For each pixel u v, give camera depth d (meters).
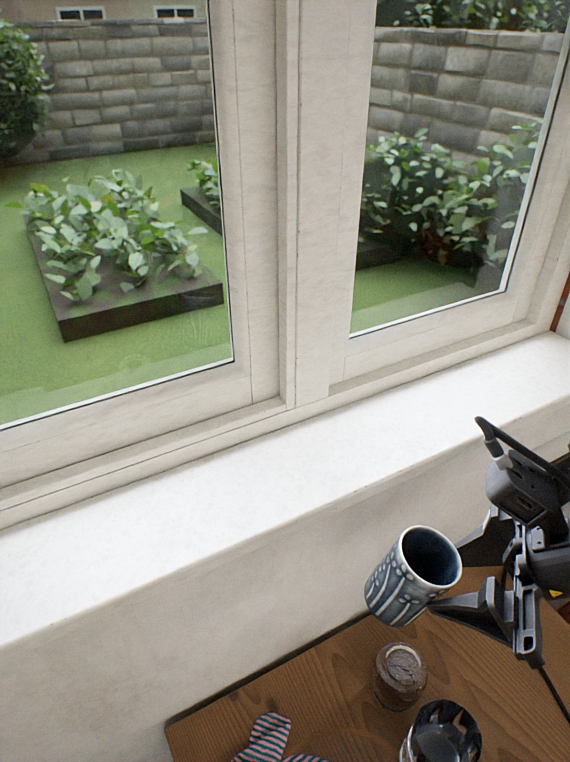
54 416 0.519
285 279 0.522
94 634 0.503
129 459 0.546
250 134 0.445
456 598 0.416
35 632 0.421
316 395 0.635
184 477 0.565
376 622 0.779
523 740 0.644
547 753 0.631
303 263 0.517
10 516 0.507
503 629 0.370
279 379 0.625
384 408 0.663
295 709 0.679
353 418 0.647
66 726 0.569
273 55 0.418
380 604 0.466
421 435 0.621
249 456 0.592
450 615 0.428
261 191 0.480
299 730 0.658
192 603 0.558
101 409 0.532
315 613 0.723
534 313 0.799
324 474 0.569
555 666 0.720
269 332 0.577
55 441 0.516
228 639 0.641
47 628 0.425
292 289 0.530
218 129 0.446
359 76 0.459
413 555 0.491
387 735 0.652
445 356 0.727
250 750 0.630
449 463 0.675
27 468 0.517
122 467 0.547
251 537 0.501
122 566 0.473
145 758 0.715
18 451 0.501
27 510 0.513
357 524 0.642
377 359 0.687
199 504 0.534
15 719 0.515
